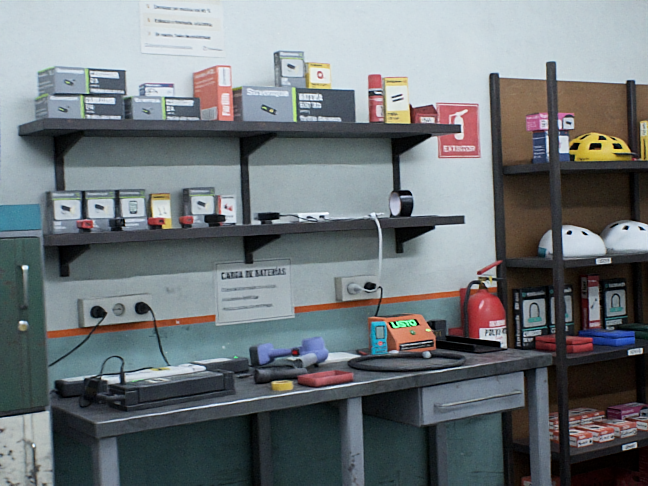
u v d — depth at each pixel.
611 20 4.419
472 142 3.991
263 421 3.413
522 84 4.131
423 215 3.863
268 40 3.498
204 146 3.368
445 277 3.922
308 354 3.204
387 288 3.773
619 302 4.357
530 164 3.913
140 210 3.169
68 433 2.763
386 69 3.769
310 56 3.590
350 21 3.681
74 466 3.132
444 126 3.607
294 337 3.556
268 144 3.499
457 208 3.953
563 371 3.794
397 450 3.799
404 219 3.512
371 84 3.546
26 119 3.050
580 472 4.314
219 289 3.395
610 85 4.409
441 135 3.725
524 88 4.137
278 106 3.308
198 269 3.357
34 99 3.063
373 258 3.738
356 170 3.697
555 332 3.807
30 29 3.056
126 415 2.614
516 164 4.114
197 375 2.820
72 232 3.040
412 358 3.403
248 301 3.454
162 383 2.728
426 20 3.869
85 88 2.957
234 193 3.428
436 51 3.896
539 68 4.188
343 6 3.665
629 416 4.334
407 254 3.822
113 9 3.197
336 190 3.650
